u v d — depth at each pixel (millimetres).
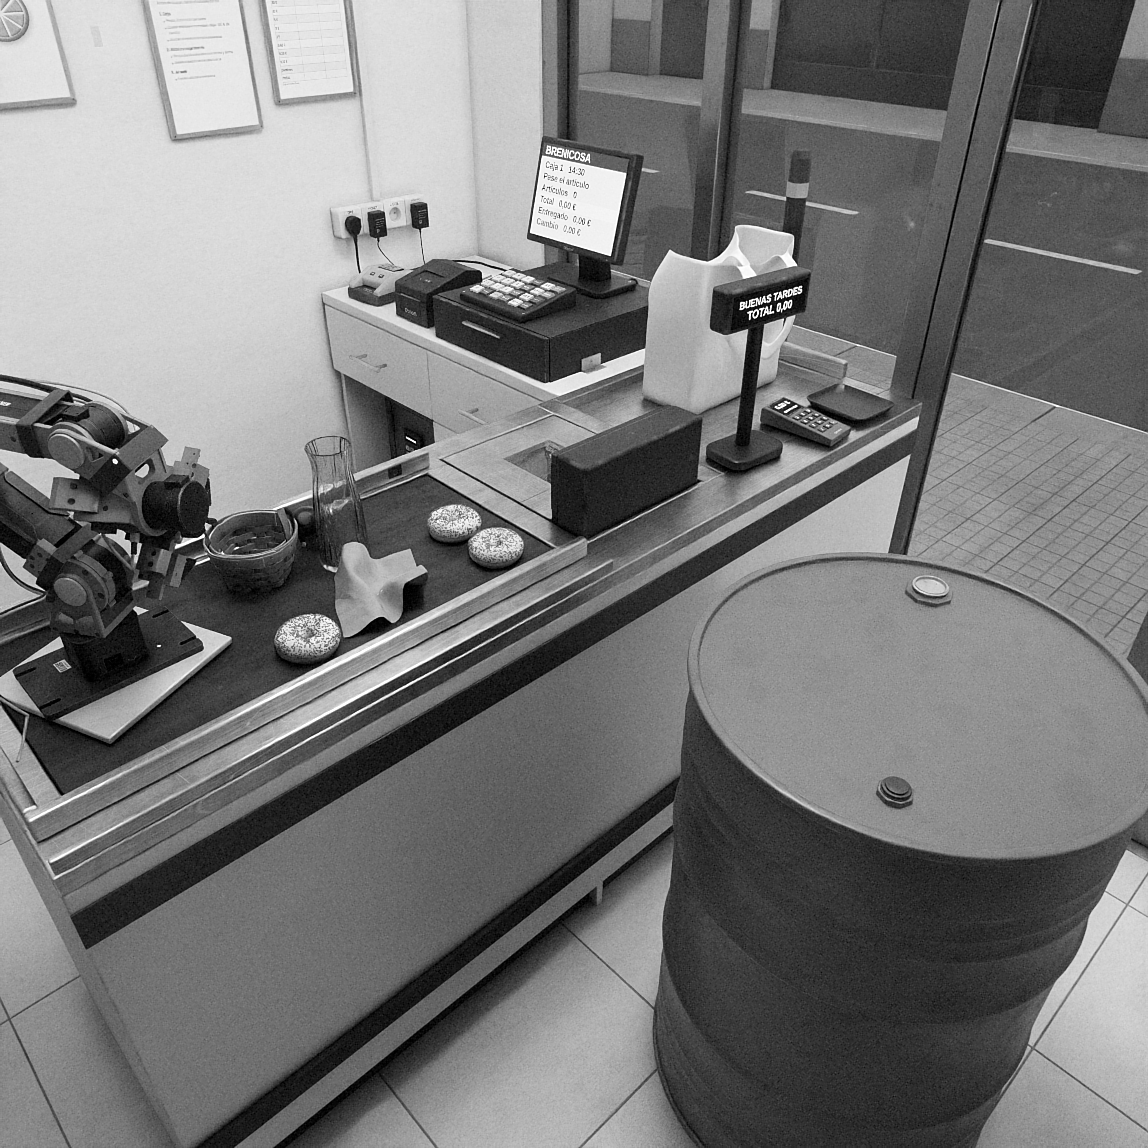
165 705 1217
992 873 999
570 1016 1764
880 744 1128
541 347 2043
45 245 2108
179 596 1418
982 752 1117
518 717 1452
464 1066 1685
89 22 1991
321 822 1239
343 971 1410
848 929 1100
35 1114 1612
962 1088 1279
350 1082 1552
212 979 1218
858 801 1053
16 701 1200
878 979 1128
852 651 1275
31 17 1908
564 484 1534
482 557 1468
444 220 2814
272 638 1334
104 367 2307
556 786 1616
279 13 2236
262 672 1272
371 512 1626
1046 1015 1767
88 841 1001
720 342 1957
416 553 1519
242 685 1250
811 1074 1280
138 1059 1199
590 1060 1695
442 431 2438
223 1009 1257
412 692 1257
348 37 2375
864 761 1105
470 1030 1741
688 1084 1537
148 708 1196
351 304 2533
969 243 1859
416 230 2762
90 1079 1662
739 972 1273
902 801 1044
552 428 1899
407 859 1405
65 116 2032
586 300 2240
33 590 1170
